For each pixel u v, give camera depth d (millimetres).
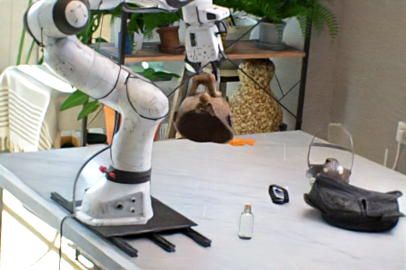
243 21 5263
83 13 2858
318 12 4834
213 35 3229
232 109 4760
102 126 5288
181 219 3153
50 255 4797
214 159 3882
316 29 4873
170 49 4445
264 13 4693
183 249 2996
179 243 3039
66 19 2834
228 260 2944
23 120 5401
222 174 3713
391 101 4753
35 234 5031
